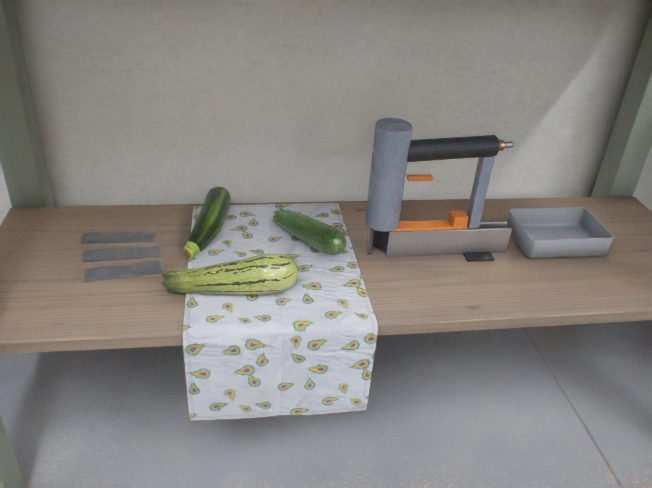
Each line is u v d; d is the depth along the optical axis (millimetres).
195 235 986
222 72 1110
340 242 943
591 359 1284
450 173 1299
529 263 1039
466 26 1127
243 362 873
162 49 1071
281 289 895
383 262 1015
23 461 989
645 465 1058
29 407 1085
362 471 1018
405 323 887
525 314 921
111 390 1132
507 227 1120
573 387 1212
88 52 1055
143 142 1162
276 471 1008
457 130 1245
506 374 1232
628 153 1226
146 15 1036
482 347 1297
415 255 1037
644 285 1004
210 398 905
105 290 907
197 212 1113
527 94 1222
